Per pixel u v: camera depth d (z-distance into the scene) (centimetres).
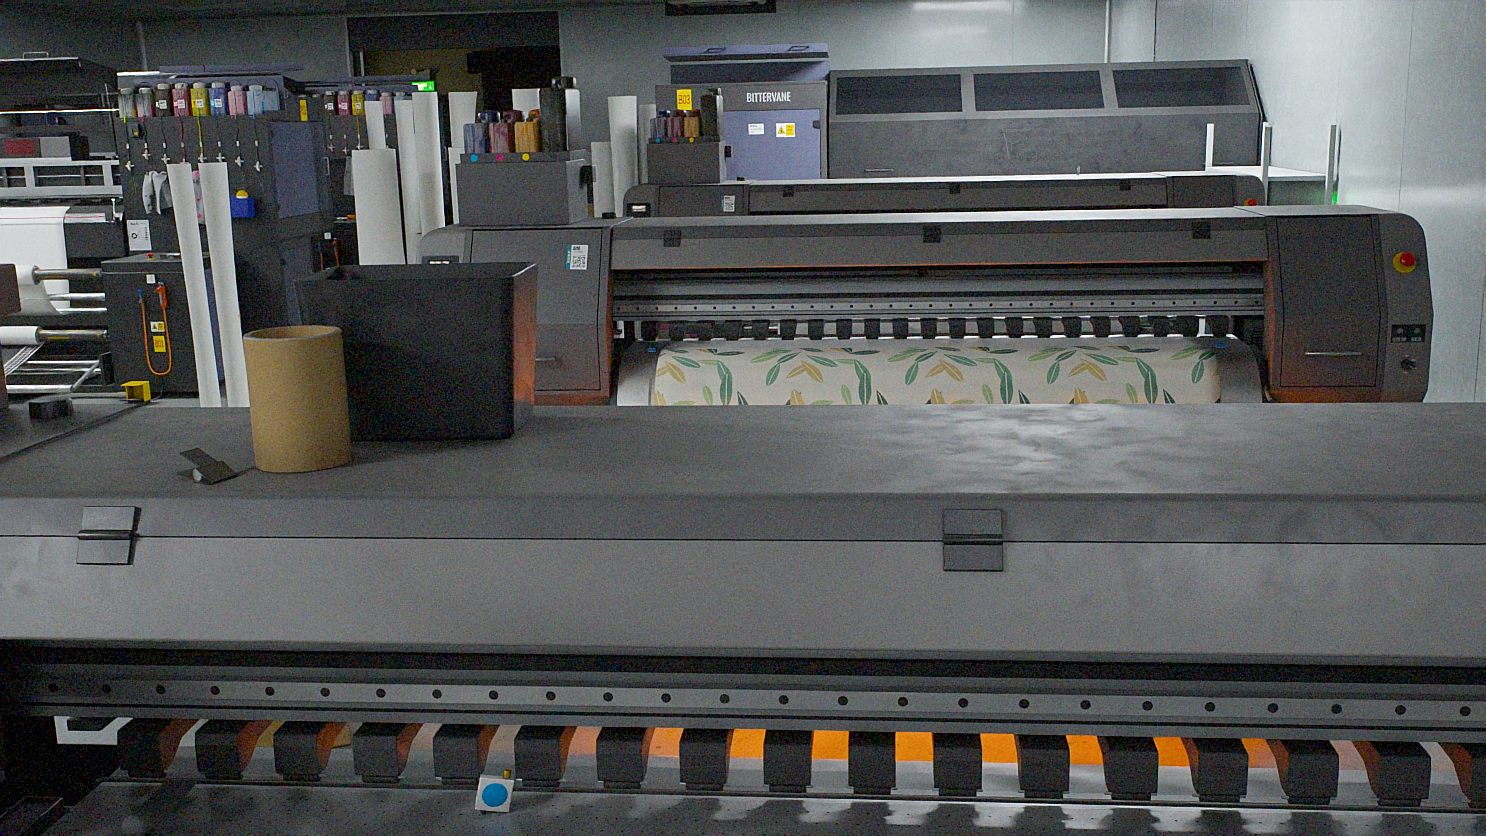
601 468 129.4
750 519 118.8
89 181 956.5
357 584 120.6
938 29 1450.1
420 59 2113.8
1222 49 955.3
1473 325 548.6
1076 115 850.1
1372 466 123.6
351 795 147.4
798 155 869.8
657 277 451.1
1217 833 135.5
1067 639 113.7
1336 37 714.0
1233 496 115.8
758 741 391.7
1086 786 145.5
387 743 147.3
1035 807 141.4
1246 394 393.8
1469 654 110.5
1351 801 141.2
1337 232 391.6
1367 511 114.2
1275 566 113.7
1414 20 608.8
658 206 646.1
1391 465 123.8
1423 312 383.6
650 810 142.7
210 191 728.8
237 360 749.2
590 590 118.5
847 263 404.1
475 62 2071.3
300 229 980.3
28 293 935.6
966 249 401.8
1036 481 121.3
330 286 137.8
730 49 891.2
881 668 141.7
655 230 412.5
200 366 738.6
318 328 135.4
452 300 137.7
